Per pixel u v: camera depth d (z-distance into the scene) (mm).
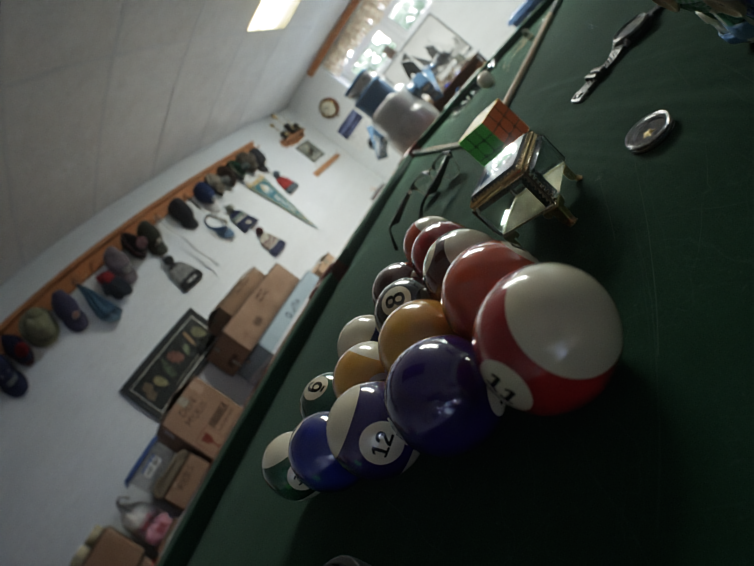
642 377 113
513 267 161
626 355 125
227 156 3154
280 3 2342
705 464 75
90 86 1357
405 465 182
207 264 2507
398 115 2376
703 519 67
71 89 1254
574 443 121
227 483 616
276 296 2187
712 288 105
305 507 279
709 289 106
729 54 151
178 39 1707
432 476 179
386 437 175
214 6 1750
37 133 1221
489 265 163
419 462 197
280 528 290
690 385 94
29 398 1371
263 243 2910
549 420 139
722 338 92
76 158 1599
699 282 111
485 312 125
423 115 2333
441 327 198
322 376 287
